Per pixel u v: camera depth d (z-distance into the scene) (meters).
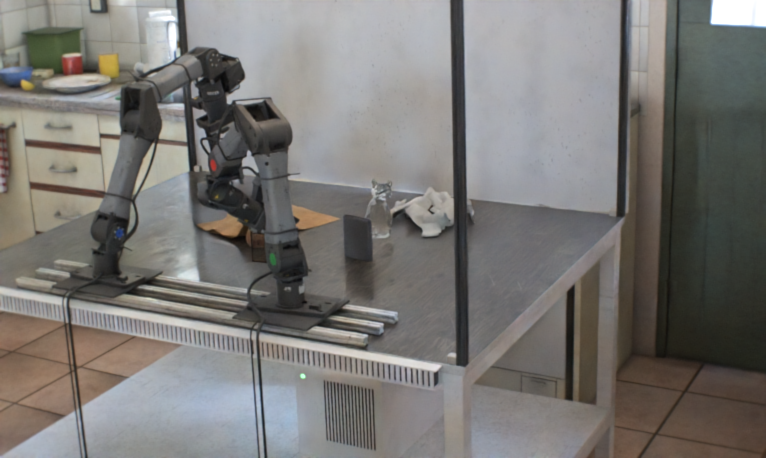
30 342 4.746
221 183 2.876
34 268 3.131
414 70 3.566
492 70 3.451
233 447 3.358
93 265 2.935
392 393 3.187
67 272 3.029
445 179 3.612
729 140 4.063
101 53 4.999
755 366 4.238
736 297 4.203
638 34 4.104
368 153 3.711
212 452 3.334
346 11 3.611
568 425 3.409
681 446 3.757
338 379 3.181
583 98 3.347
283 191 2.666
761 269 4.133
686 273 4.266
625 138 3.297
